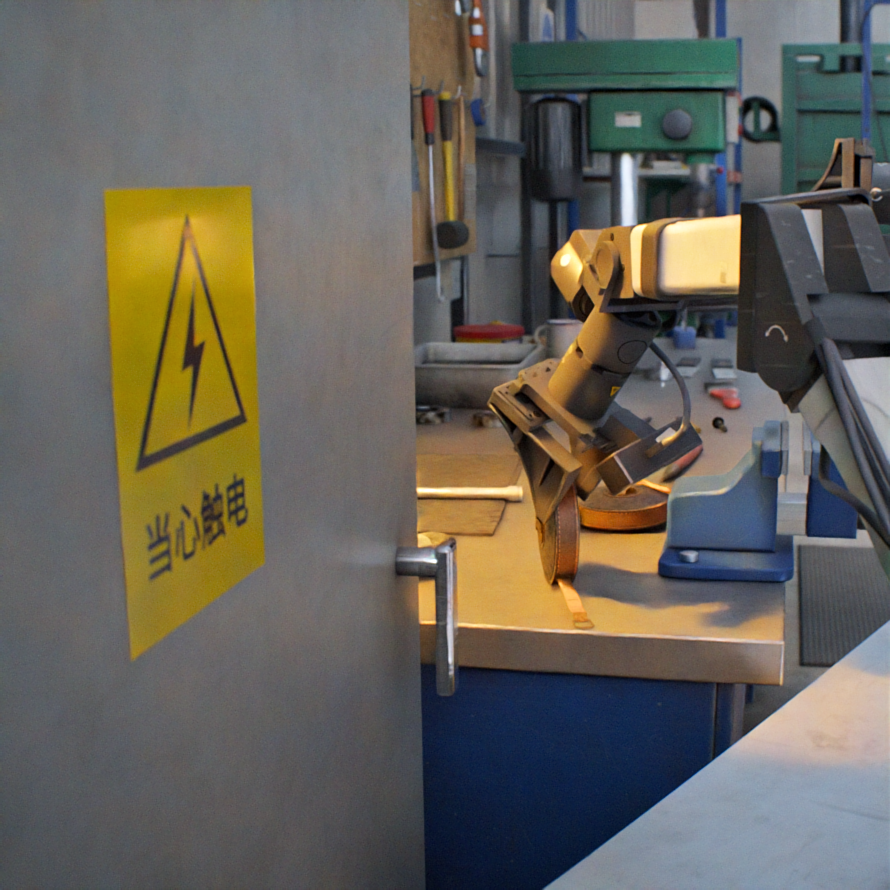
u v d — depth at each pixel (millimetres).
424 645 1170
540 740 1183
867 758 960
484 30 2943
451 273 2956
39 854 501
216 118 645
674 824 870
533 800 1195
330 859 850
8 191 470
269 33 706
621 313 1124
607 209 6911
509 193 4391
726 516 1309
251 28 682
